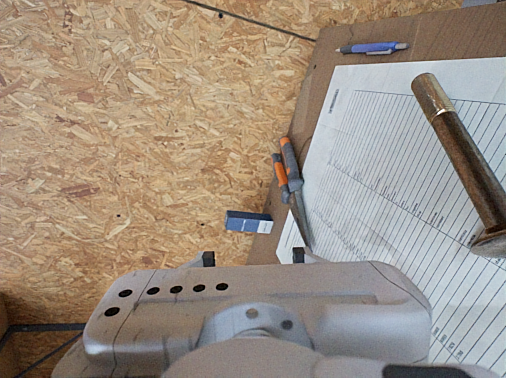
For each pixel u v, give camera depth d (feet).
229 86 1.531
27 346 2.182
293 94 1.626
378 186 0.924
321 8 1.434
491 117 0.620
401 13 1.527
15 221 1.659
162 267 2.068
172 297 0.537
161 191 1.759
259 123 1.671
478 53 0.667
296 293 0.526
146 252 1.970
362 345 0.415
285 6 1.396
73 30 1.270
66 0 1.214
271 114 1.659
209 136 1.647
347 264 0.616
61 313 2.087
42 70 1.320
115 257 1.936
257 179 1.861
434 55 0.783
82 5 1.233
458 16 0.728
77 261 1.888
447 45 0.748
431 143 0.755
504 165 0.584
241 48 1.450
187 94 1.506
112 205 1.737
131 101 1.466
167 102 1.505
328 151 1.244
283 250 1.568
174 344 0.427
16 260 1.789
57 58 1.309
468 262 0.629
